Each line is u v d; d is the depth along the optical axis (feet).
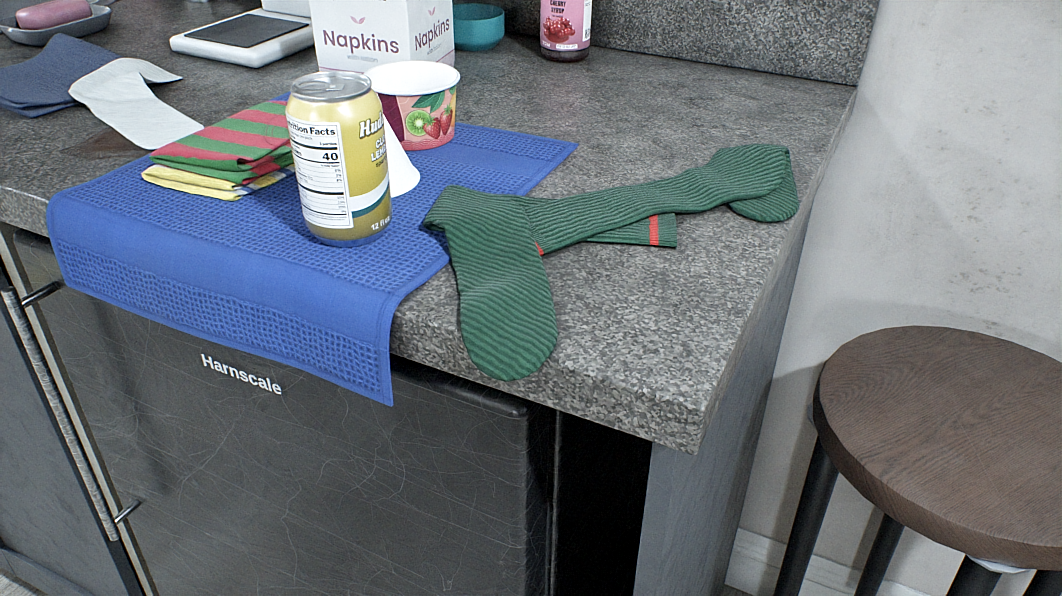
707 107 2.775
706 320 1.722
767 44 3.027
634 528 3.476
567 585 2.629
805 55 2.986
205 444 2.576
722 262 1.921
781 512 4.261
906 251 3.245
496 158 2.382
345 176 1.809
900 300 3.362
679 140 2.532
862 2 2.812
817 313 3.567
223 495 2.703
